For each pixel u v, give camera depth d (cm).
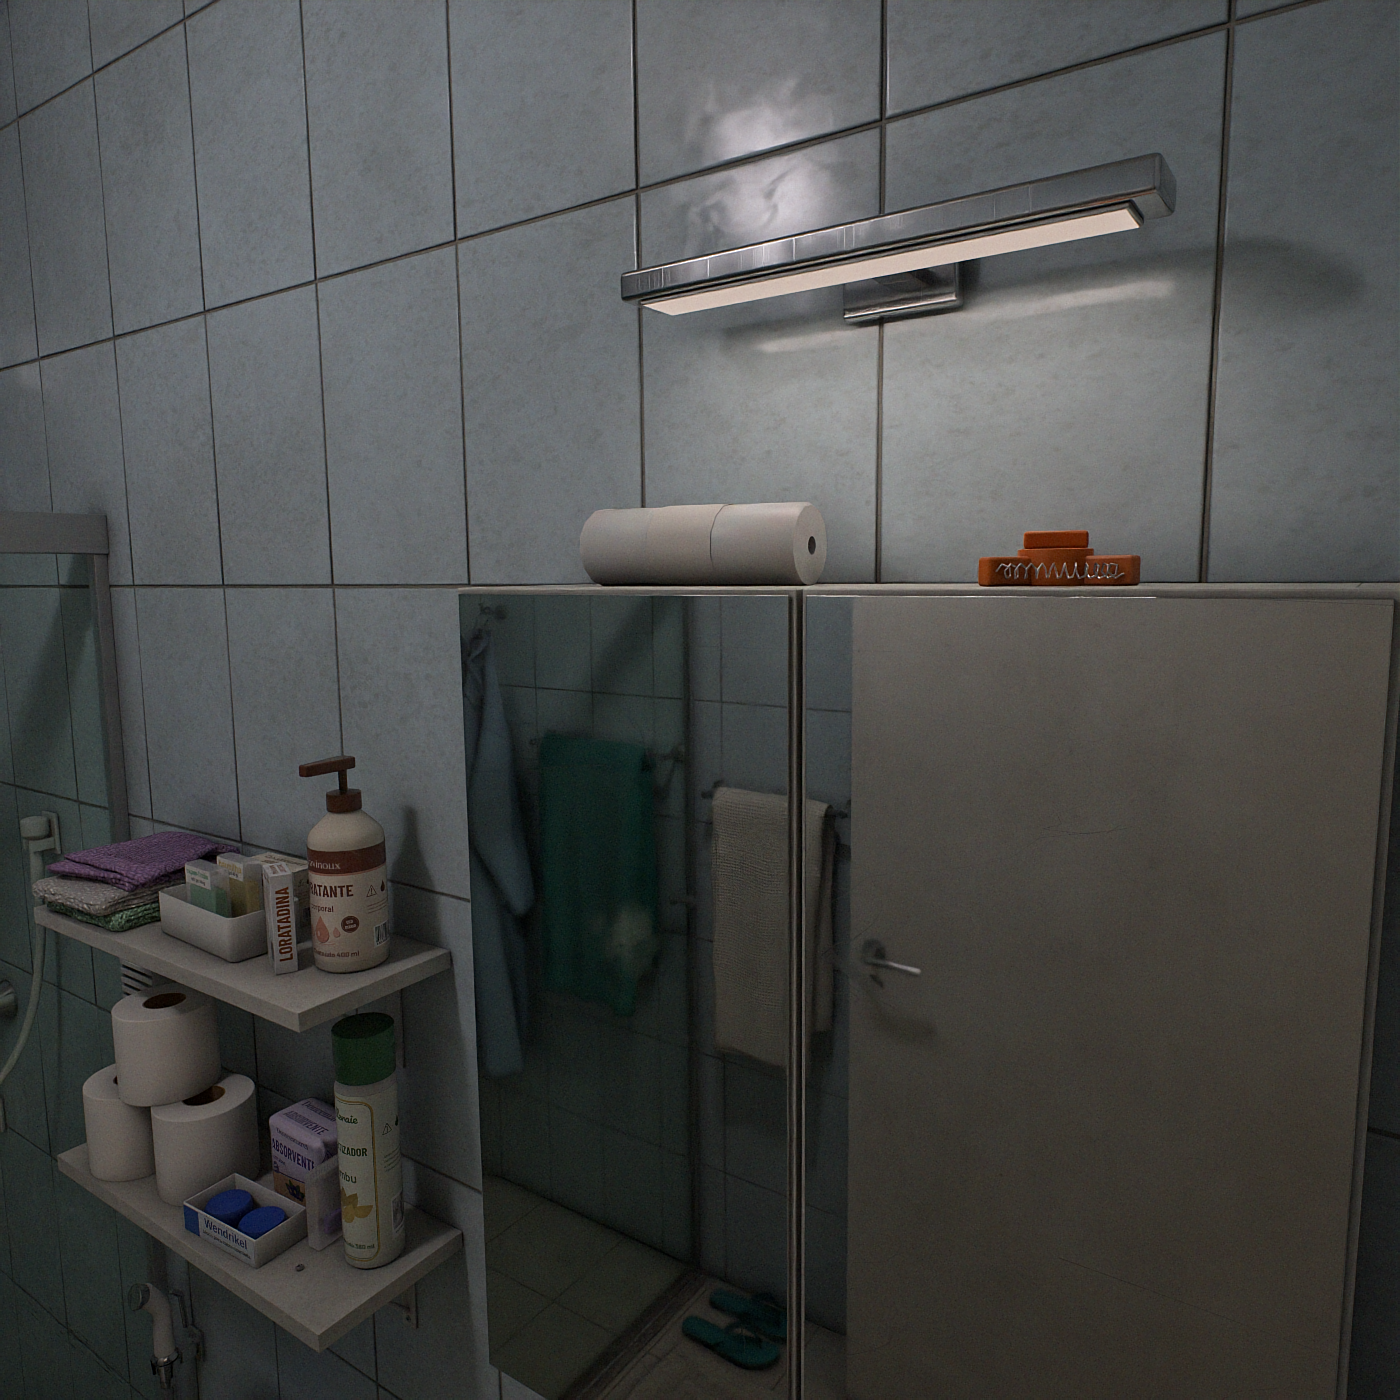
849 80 66.6
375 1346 114.5
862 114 66.3
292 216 100.8
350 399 98.9
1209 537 57.4
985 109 61.9
